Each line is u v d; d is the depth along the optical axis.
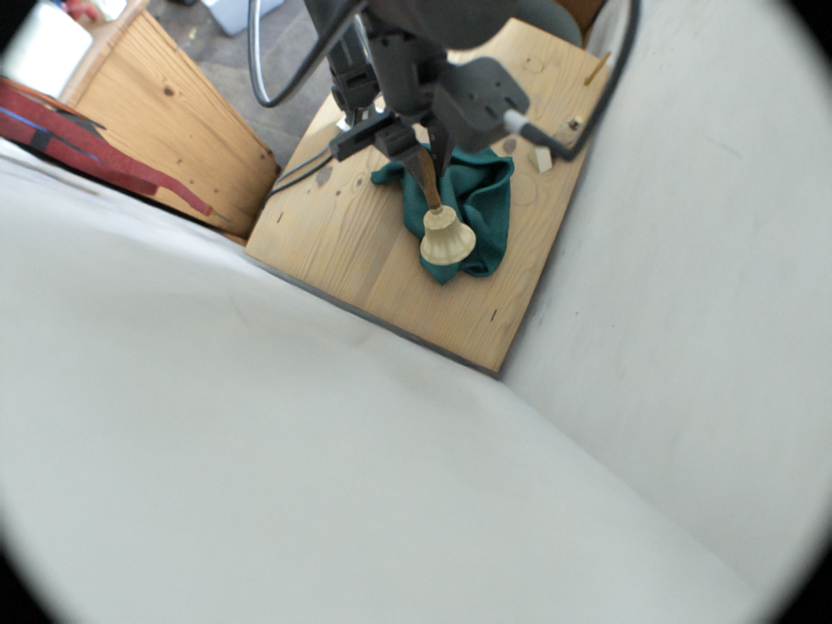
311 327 0.241
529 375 0.414
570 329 0.357
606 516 0.109
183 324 0.114
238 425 0.072
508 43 0.512
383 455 0.095
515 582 0.056
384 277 0.495
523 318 0.545
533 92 0.507
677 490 0.132
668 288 0.214
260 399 0.092
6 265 0.060
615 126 0.447
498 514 0.085
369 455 0.091
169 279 0.163
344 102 0.389
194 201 0.396
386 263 0.496
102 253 0.134
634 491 0.161
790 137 0.115
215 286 0.211
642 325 0.231
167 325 0.104
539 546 0.073
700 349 0.161
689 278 0.193
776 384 0.100
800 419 0.081
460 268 0.471
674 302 0.202
